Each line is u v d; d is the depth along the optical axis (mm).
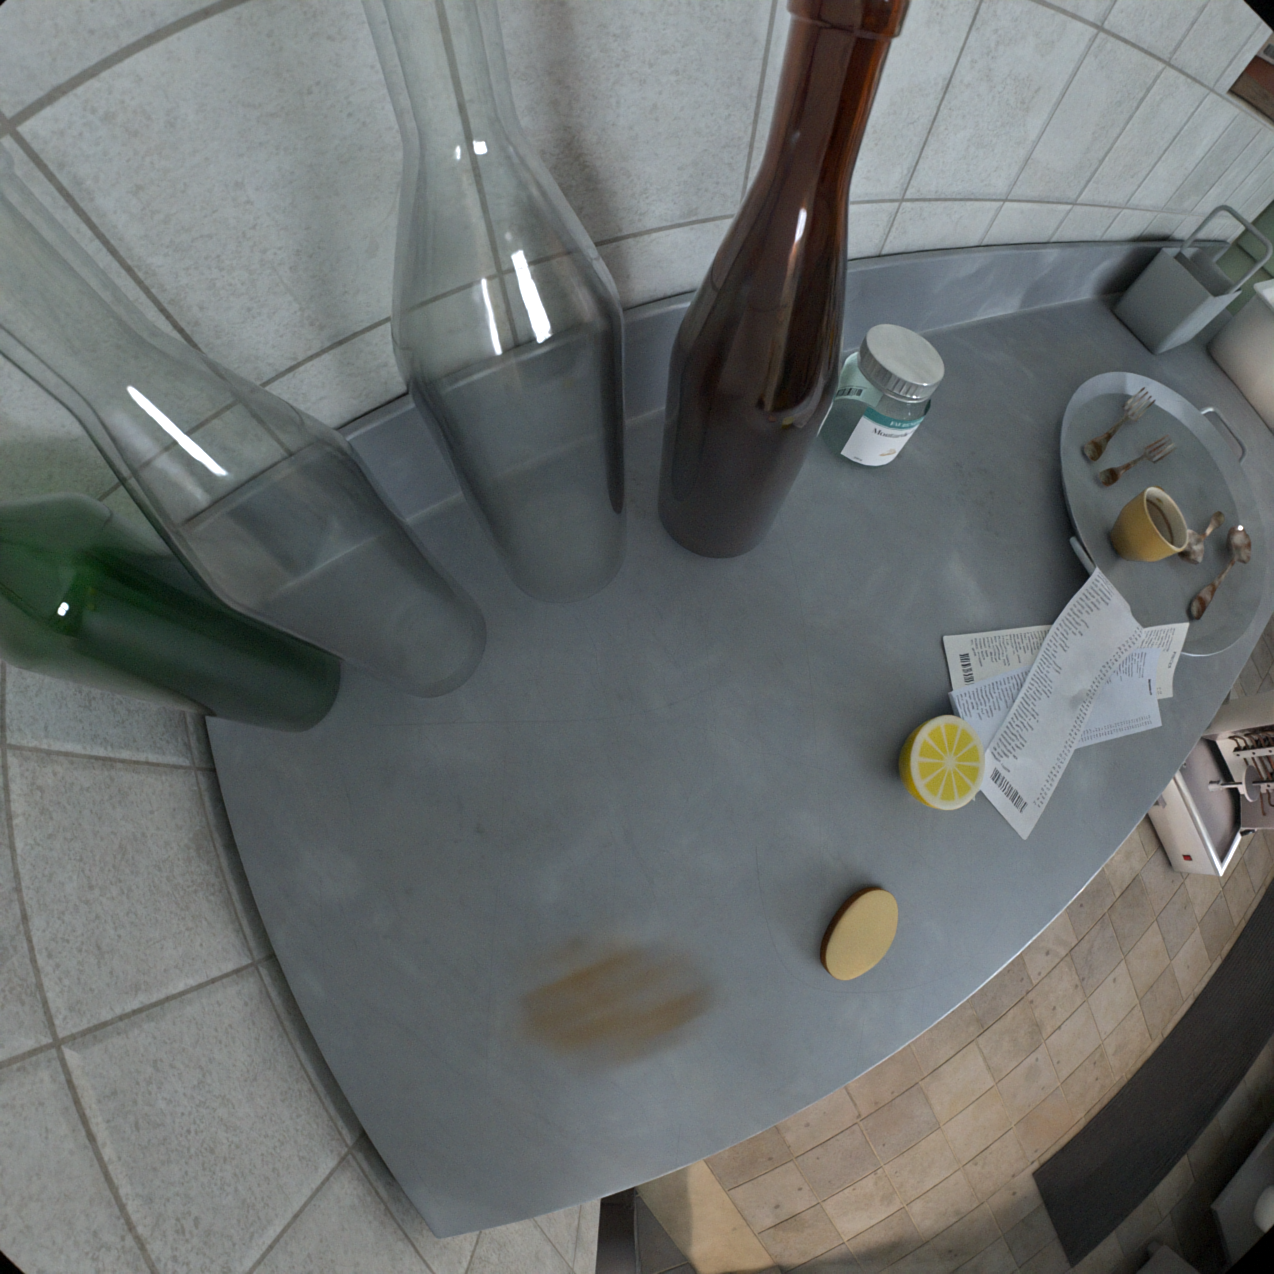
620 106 152
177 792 257
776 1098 222
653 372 321
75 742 188
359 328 202
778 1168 816
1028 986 930
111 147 77
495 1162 208
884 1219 733
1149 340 423
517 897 265
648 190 200
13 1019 90
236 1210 118
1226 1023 776
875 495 343
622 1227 598
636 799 283
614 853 274
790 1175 807
